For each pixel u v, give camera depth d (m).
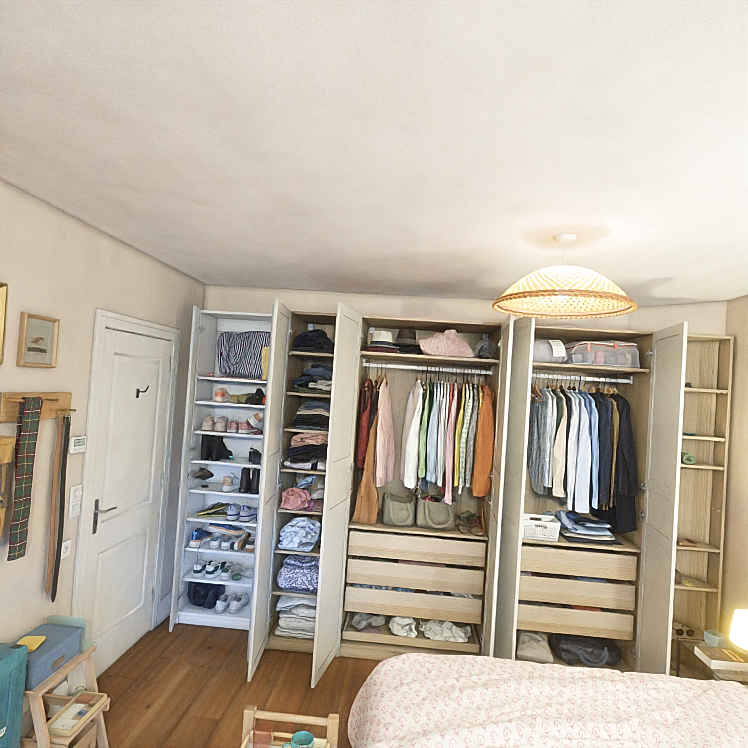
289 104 1.398
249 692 3.025
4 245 2.164
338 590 3.392
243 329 4.169
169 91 1.374
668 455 3.037
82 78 1.340
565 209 2.030
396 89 1.294
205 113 1.476
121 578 3.257
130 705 2.834
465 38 1.092
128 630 3.378
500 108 1.348
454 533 3.487
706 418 3.524
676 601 3.587
